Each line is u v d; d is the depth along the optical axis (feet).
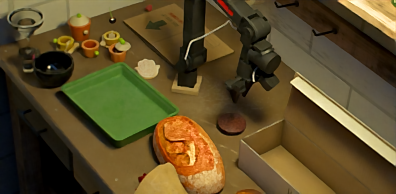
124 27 9.222
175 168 7.152
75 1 9.133
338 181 7.297
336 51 8.207
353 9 6.478
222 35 9.290
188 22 7.863
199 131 7.407
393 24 6.272
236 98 7.656
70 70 8.115
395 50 7.514
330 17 7.999
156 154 7.472
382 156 6.589
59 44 8.650
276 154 7.726
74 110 7.969
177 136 7.300
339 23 7.919
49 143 8.341
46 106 7.976
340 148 7.149
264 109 8.279
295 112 7.503
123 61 8.699
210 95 8.376
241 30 7.304
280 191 7.103
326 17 8.050
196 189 7.069
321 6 8.088
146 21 9.275
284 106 8.351
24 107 8.627
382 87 7.825
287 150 7.781
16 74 8.335
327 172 7.383
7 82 8.945
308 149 7.498
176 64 8.214
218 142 7.801
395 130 7.875
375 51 7.633
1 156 9.605
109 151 7.548
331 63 8.335
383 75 7.651
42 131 8.218
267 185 7.242
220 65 8.817
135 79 8.314
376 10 6.413
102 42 8.846
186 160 7.121
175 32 9.131
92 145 7.591
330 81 8.443
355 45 7.836
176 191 6.635
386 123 7.949
